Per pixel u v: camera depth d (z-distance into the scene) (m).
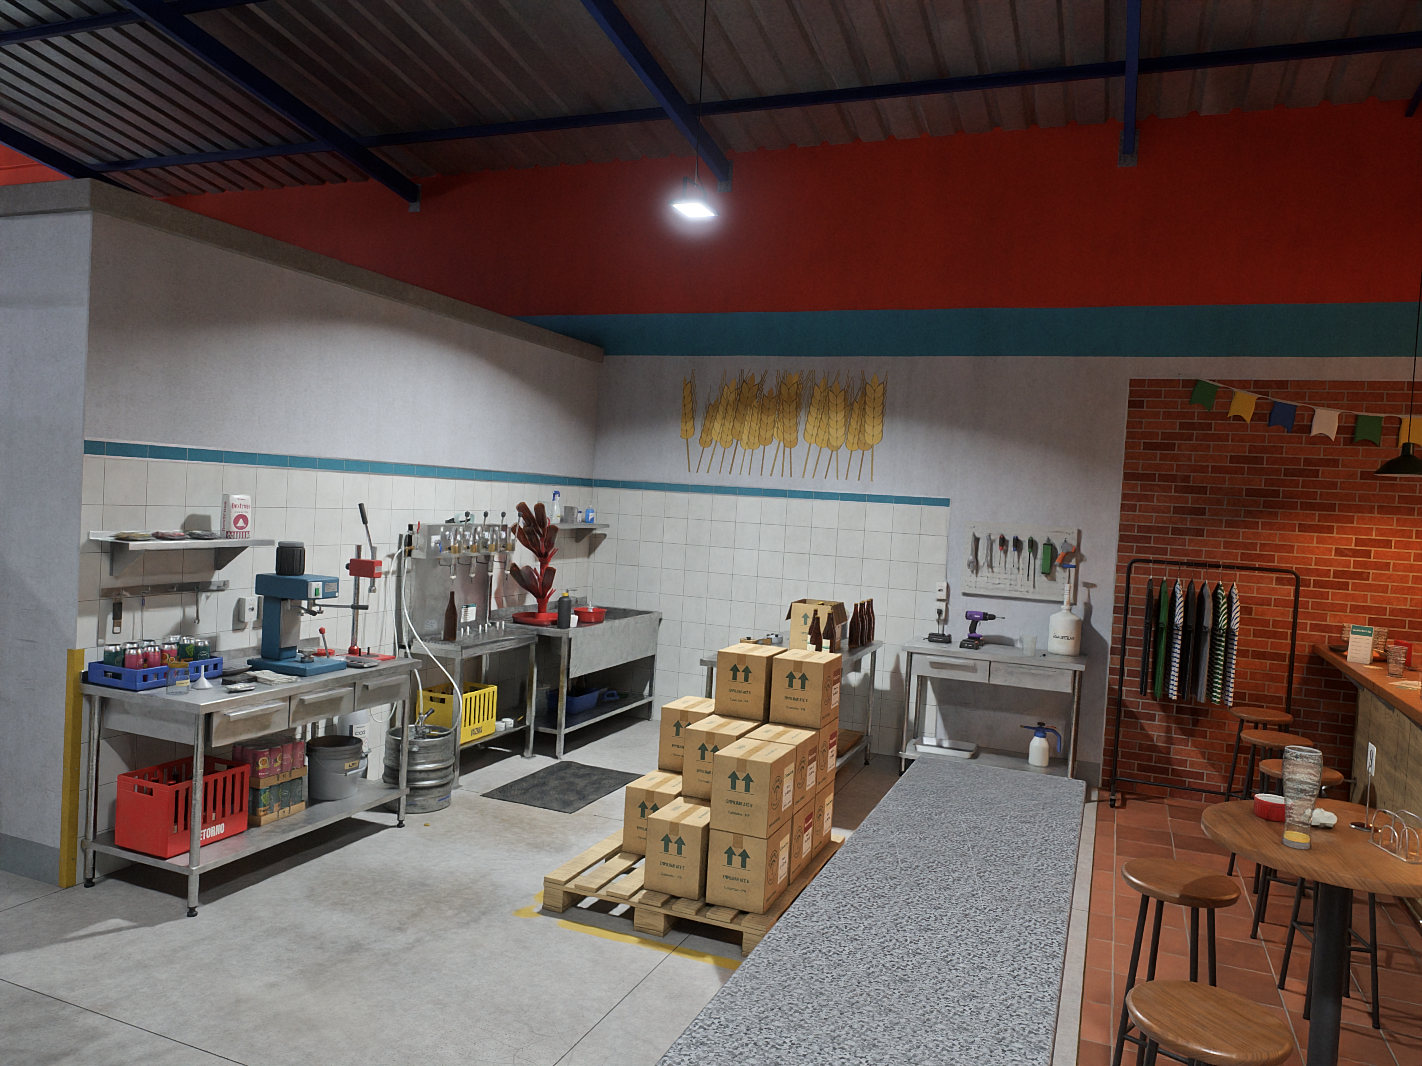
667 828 4.132
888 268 7.201
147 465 4.403
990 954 0.875
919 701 7.068
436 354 6.182
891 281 7.193
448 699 5.945
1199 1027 2.073
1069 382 6.750
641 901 4.079
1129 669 6.625
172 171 9.211
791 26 6.013
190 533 4.489
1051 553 6.746
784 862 4.215
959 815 1.269
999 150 6.908
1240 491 6.373
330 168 8.821
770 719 4.686
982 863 1.100
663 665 7.889
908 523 7.162
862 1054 0.704
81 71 7.553
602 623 6.970
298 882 4.383
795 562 7.478
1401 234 6.040
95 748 4.189
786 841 4.222
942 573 7.075
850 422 7.313
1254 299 6.335
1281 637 6.294
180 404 4.536
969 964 0.853
